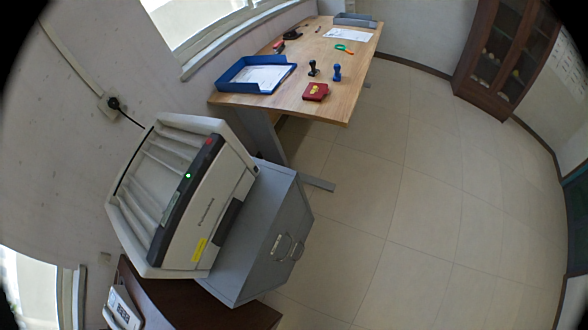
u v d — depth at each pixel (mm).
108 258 421
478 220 920
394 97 1519
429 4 839
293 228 735
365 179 1234
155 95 495
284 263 805
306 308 960
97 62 207
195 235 366
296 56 769
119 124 397
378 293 920
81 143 267
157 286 513
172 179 365
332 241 1107
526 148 961
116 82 316
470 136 1203
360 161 1297
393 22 1302
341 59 701
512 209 833
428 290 845
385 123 1402
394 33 1433
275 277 739
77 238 284
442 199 1060
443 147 1216
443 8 775
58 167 191
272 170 565
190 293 639
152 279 531
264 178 558
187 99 649
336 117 547
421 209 1070
